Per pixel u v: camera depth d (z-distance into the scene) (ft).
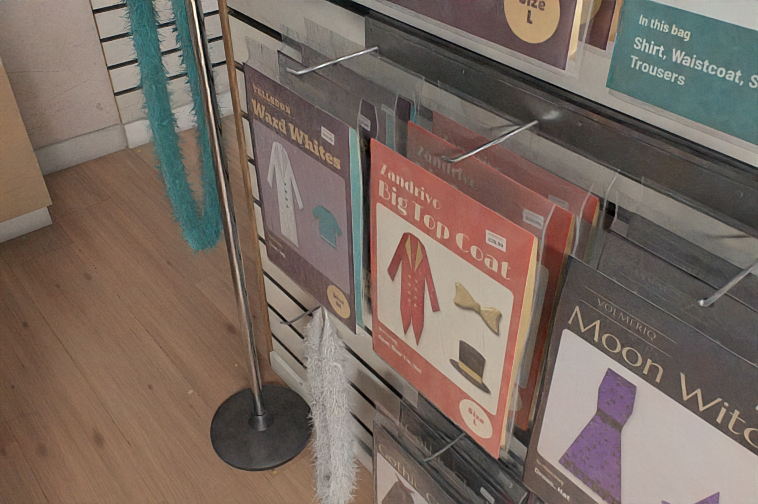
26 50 7.545
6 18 7.277
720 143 2.040
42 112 7.962
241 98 4.351
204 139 4.136
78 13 7.707
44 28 7.556
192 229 4.465
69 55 7.856
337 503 4.589
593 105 2.353
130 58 8.257
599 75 2.264
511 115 2.623
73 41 7.813
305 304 4.868
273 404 5.463
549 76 2.422
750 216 2.051
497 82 2.611
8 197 6.865
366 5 3.039
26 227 7.340
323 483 4.670
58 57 7.790
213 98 3.660
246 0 3.820
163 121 3.942
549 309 2.460
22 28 7.418
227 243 4.242
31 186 6.960
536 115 2.528
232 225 4.159
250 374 4.963
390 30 2.969
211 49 8.885
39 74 7.747
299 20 3.494
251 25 3.884
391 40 2.990
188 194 4.309
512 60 2.522
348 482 4.404
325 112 2.728
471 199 2.250
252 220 4.951
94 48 7.997
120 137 8.668
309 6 3.378
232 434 5.248
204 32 3.452
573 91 2.368
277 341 5.601
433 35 2.786
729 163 2.065
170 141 4.027
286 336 5.404
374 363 4.393
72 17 7.687
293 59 3.128
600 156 2.380
